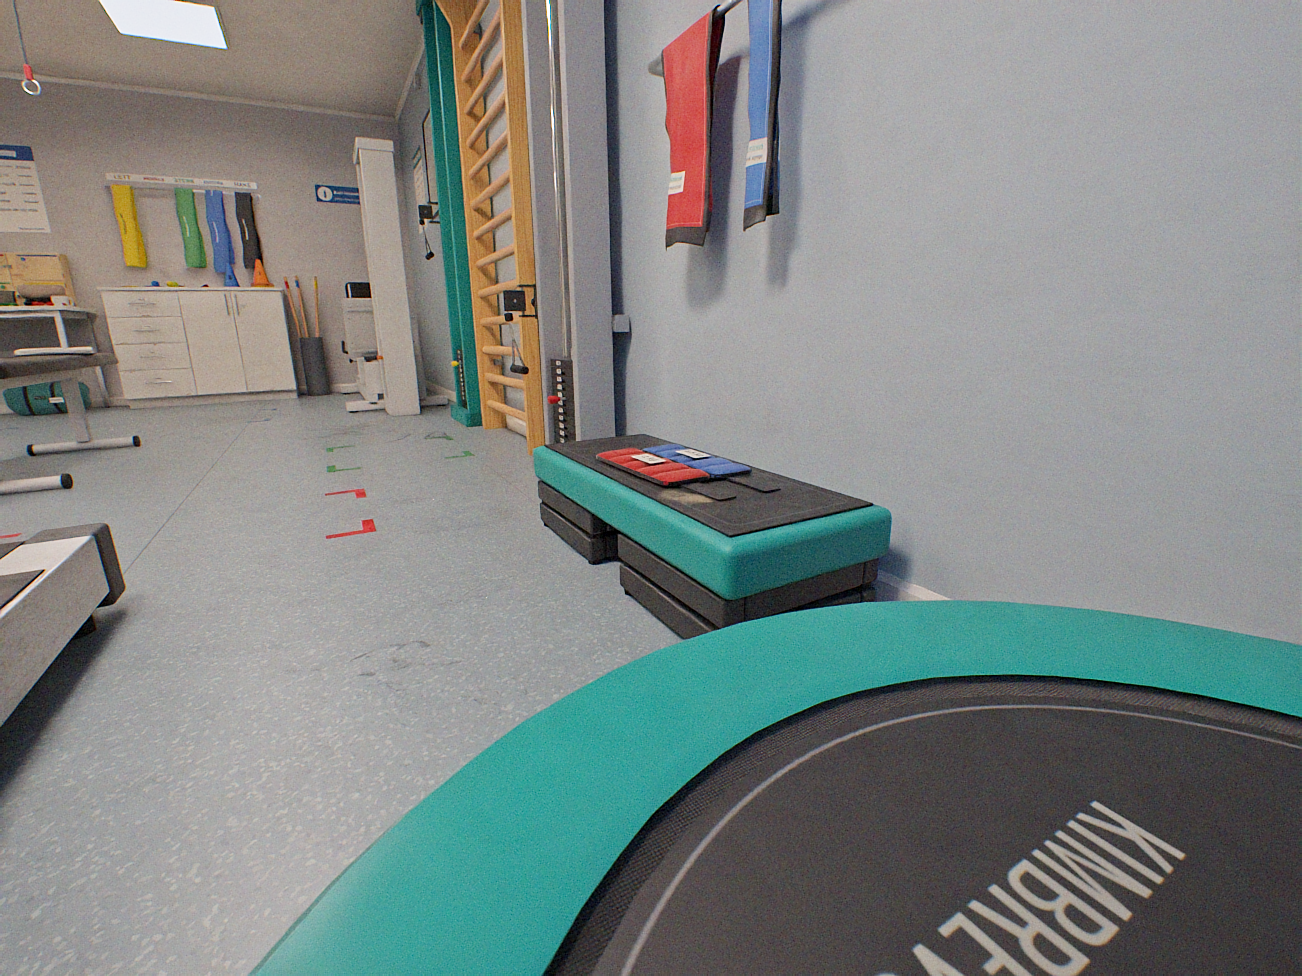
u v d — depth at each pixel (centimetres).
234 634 98.8
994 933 27.7
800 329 114.5
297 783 65.4
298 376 512.9
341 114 483.3
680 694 44.6
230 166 455.9
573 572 123.5
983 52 76.7
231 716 77.2
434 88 297.0
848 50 95.3
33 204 404.2
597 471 120.5
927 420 92.7
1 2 300.8
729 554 79.4
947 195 84.3
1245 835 32.5
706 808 35.9
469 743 72.0
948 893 29.9
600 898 30.1
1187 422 63.5
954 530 91.1
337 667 88.8
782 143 111.5
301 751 70.6
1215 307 60.0
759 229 120.7
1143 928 27.6
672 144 127.3
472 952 25.8
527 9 169.1
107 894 51.6
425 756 69.8
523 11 170.4
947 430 89.8
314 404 435.7
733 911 29.3
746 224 110.9
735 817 35.1
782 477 112.8
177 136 435.5
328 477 209.0
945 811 35.2
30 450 254.7
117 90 412.5
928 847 32.7
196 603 110.5
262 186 469.1
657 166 151.2
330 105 470.0
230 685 84.1
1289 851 31.3
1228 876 30.0
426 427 318.1
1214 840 32.3
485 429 308.2
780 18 100.5
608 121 170.9
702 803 36.3
